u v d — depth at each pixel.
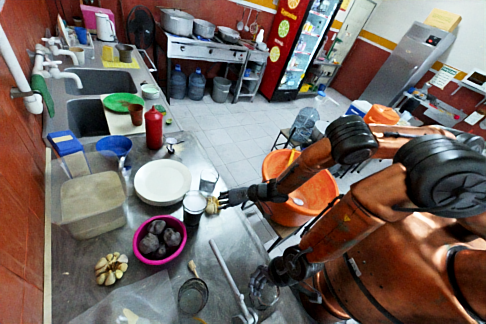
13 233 0.459
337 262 0.622
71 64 1.356
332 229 0.354
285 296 0.700
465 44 3.700
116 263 0.629
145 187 0.806
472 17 3.574
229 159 2.421
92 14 1.935
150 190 0.804
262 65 3.264
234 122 3.043
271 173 1.699
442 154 0.249
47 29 1.478
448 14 3.481
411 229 0.482
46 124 0.862
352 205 0.323
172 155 1.021
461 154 0.237
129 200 0.787
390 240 0.488
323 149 0.472
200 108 3.052
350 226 0.329
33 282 0.493
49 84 1.075
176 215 0.798
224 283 0.675
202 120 2.841
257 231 1.836
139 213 0.762
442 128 0.542
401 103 4.594
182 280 0.647
